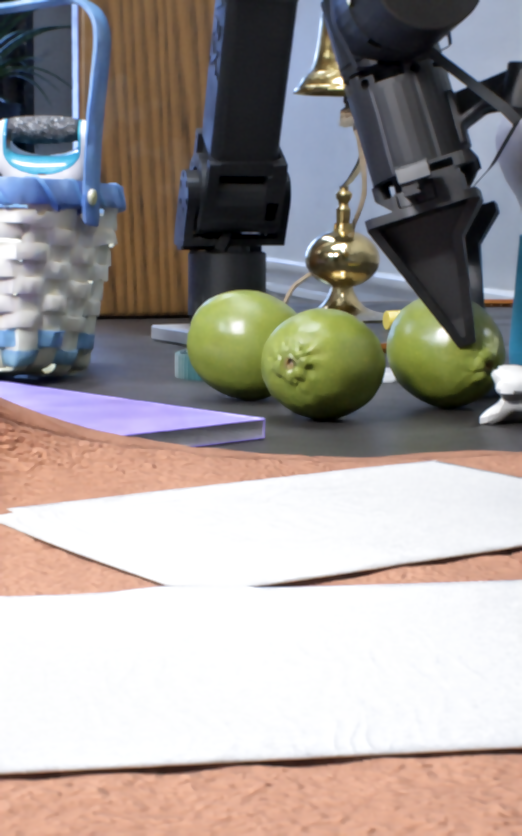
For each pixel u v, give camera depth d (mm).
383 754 378
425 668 445
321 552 585
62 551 591
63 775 368
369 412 989
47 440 730
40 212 1075
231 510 659
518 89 969
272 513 654
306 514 652
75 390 1087
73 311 1126
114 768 369
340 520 641
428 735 390
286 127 3037
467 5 925
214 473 738
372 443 870
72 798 354
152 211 1661
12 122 1306
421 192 925
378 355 943
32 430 728
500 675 439
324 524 633
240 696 420
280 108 1327
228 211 1362
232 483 718
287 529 624
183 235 1384
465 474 744
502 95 980
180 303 1679
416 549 590
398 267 960
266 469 752
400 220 946
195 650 461
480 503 677
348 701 416
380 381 951
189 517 645
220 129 1328
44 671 440
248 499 683
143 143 1651
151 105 1648
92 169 1109
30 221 1067
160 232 1665
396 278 2489
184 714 405
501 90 980
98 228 1139
